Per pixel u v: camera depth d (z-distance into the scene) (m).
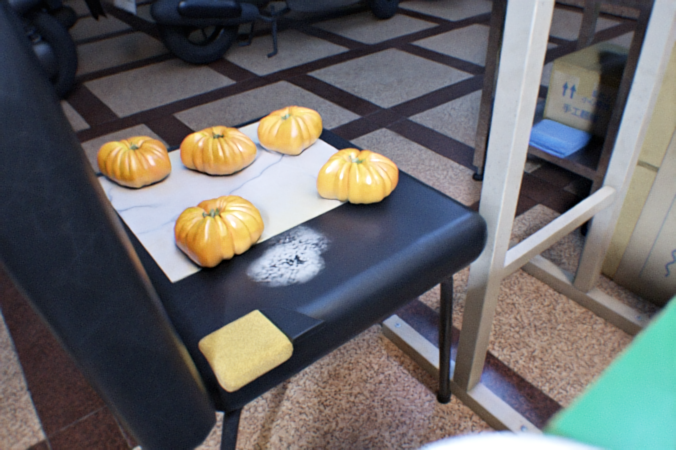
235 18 2.541
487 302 0.884
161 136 2.088
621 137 1.012
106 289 0.380
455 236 0.741
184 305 0.636
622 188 1.057
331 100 2.315
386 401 1.061
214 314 0.622
